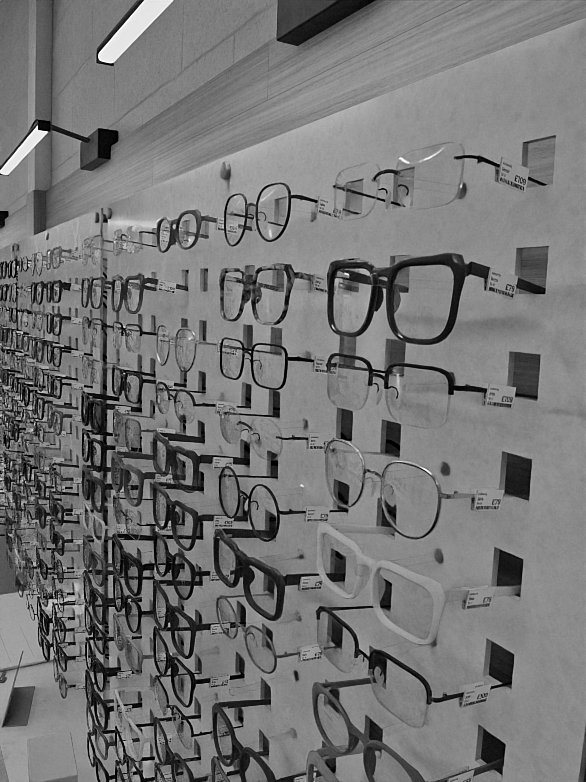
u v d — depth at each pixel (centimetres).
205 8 113.4
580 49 36.1
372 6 71.2
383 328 52.2
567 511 38.2
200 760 90.1
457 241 45.0
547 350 39.0
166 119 125.8
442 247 46.2
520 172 37.8
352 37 74.6
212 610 83.3
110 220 116.4
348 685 53.0
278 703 69.2
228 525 73.2
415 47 65.7
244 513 102.5
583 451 37.1
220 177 76.9
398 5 67.6
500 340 42.1
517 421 41.1
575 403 37.5
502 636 42.6
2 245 326.5
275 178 65.9
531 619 40.6
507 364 41.6
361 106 53.5
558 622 38.9
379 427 53.0
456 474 45.8
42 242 171.3
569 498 38.0
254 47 98.5
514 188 38.1
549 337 38.8
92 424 106.8
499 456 42.5
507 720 42.4
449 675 47.0
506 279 38.3
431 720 48.7
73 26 196.5
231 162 74.3
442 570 47.3
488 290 37.8
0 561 297.3
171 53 127.7
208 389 81.9
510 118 40.6
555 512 38.9
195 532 71.6
